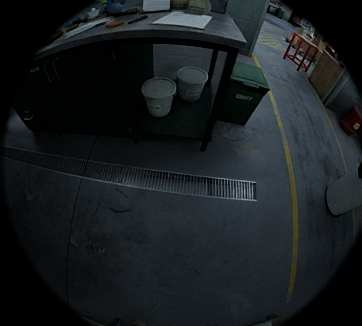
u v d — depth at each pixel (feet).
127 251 3.064
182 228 3.416
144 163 3.987
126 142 4.194
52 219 3.052
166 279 2.884
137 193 3.653
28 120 3.228
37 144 3.888
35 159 3.665
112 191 3.604
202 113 4.152
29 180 3.347
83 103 2.847
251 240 3.390
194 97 4.140
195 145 4.335
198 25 1.660
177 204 3.638
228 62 2.046
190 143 4.348
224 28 1.765
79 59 1.899
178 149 4.238
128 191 3.649
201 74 3.823
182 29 1.562
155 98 3.286
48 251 2.652
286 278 2.933
